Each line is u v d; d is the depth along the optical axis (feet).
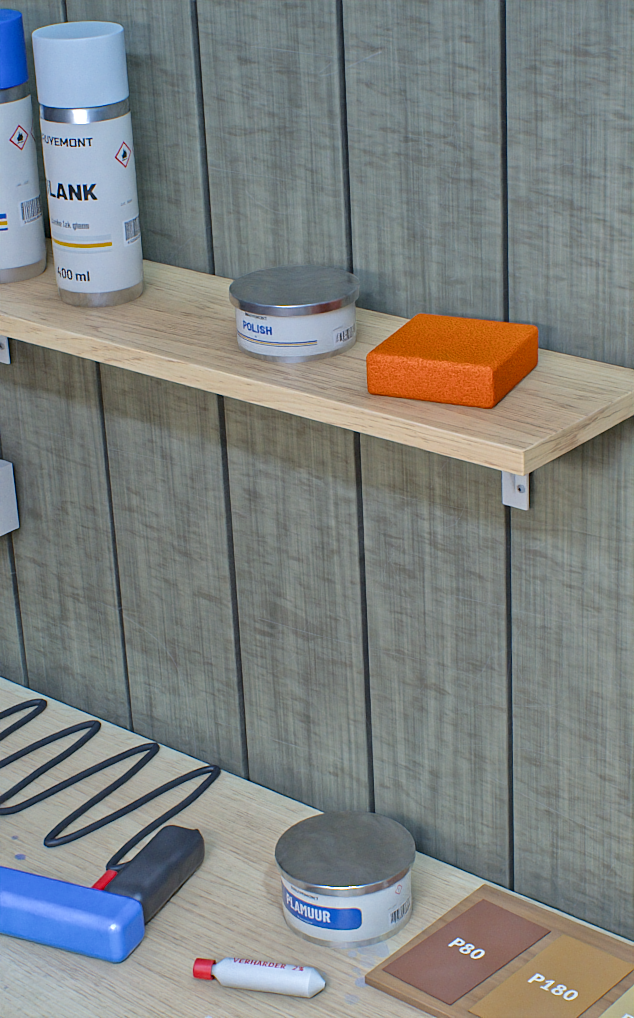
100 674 6.442
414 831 5.744
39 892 5.346
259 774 6.100
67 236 5.195
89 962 5.283
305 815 5.863
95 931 5.232
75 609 6.414
